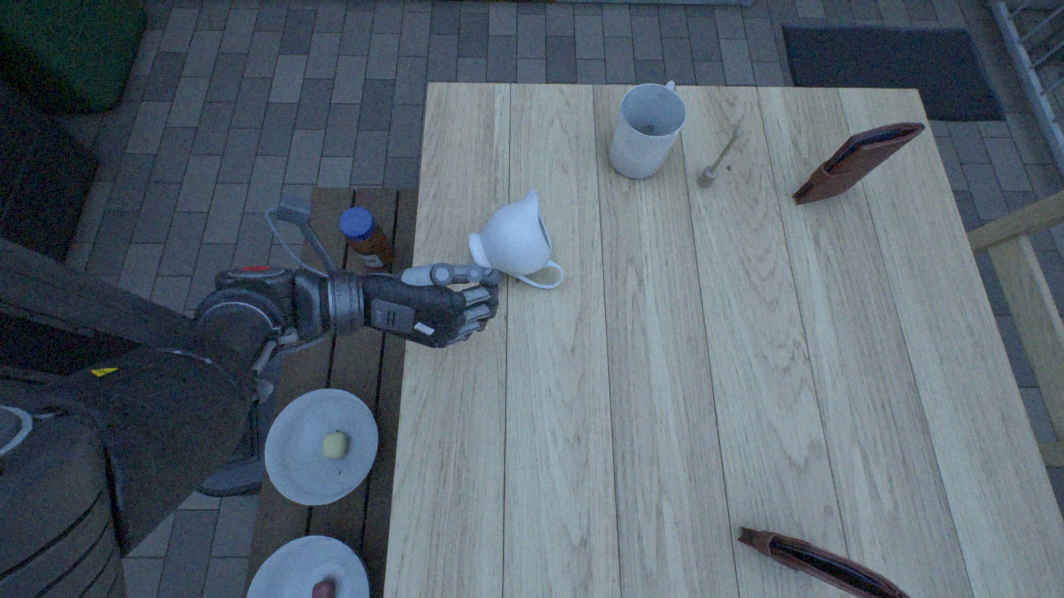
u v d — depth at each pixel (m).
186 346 0.241
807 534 0.507
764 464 0.529
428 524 0.504
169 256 1.373
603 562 0.495
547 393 0.551
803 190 0.620
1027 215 0.720
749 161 0.661
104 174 1.458
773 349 0.573
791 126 0.682
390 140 1.518
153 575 1.110
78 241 1.384
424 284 0.444
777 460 0.531
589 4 1.725
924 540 0.507
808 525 0.510
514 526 0.504
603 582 0.489
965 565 0.500
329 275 0.437
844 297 0.597
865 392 0.558
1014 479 0.529
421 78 1.601
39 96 1.447
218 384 0.228
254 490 0.961
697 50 1.663
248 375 0.266
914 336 0.581
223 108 1.547
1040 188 1.501
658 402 0.550
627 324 0.580
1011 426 0.548
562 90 0.696
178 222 1.409
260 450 0.973
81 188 1.404
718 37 1.684
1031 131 1.573
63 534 0.138
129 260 1.367
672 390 0.555
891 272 0.609
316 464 0.757
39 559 0.131
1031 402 1.278
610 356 0.567
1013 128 1.575
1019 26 1.725
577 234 0.619
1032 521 0.515
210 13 1.679
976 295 0.601
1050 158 1.539
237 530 1.143
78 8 1.381
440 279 0.448
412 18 1.688
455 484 0.517
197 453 0.206
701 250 0.615
